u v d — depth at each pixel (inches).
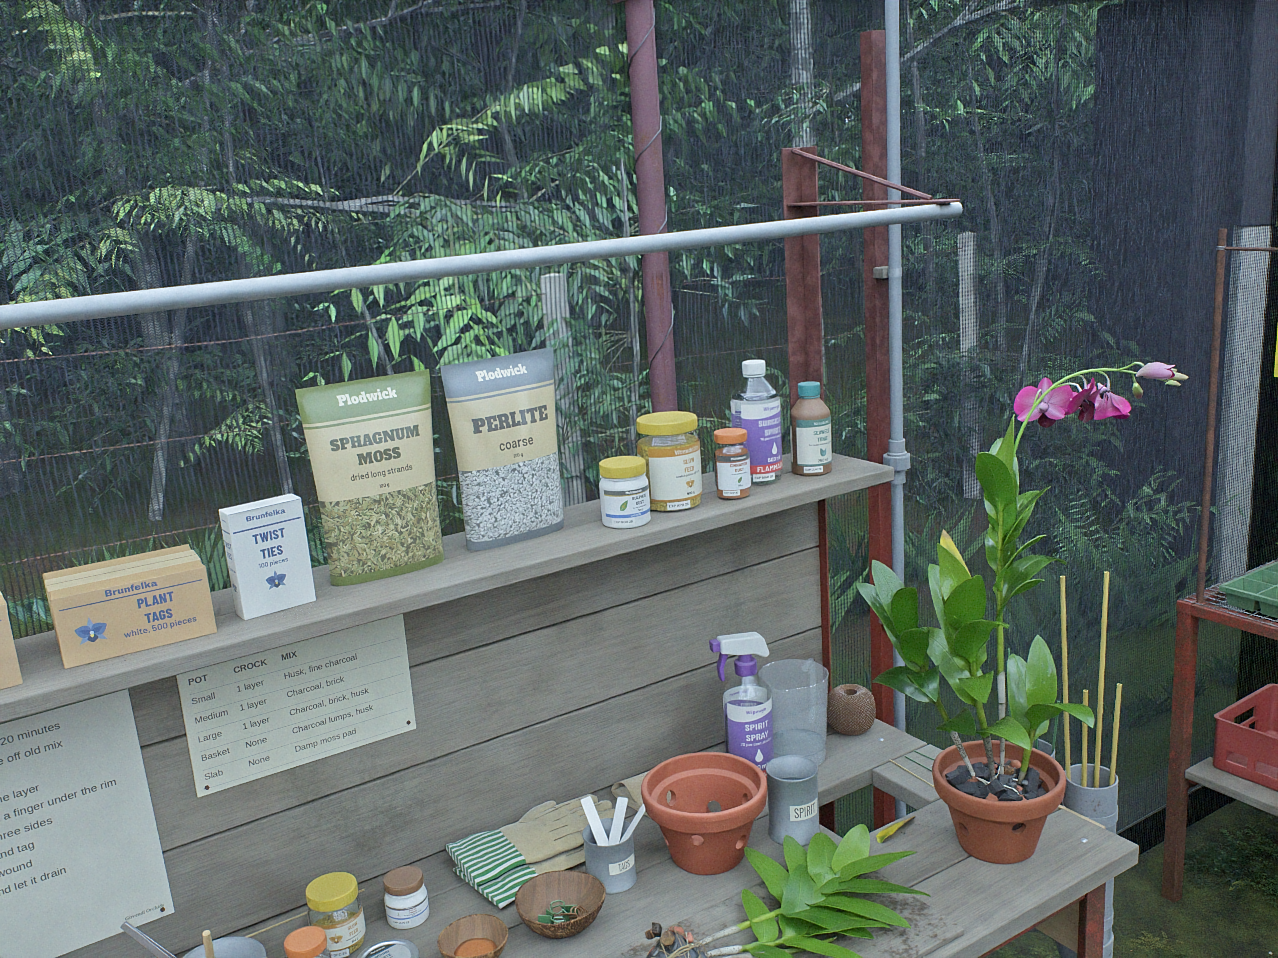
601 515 66.58
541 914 61.11
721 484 67.49
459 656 66.05
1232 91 104.92
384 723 64.08
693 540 73.65
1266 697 112.18
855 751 76.05
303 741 61.69
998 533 61.21
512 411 61.32
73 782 55.71
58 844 55.86
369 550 57.65
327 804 63.29
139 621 51.05
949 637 60.00
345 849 64.38
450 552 61.91
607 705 72.36
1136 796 130.62
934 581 61.35
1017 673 64.24
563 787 71.68
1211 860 117.78
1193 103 102.20
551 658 69.45
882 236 81.20
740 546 75.85
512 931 60.43
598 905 59.17
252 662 59.39
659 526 63.72
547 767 70.76
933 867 63.24
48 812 55.34
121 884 57.85
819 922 57.09
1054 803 61.28
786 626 79.39
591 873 63.09
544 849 65.56
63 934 56.76
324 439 56.00
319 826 63.27
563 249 51.50
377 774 64.60
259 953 53.73
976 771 64.18
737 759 66.99
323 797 63.34
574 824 67.38
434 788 66.74
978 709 61.11
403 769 65.75
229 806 60.30
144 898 58.61
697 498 66.64
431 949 59.47
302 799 62.44
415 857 66.89
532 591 67.87
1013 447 60.11
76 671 49.58
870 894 60.74
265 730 60.44
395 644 63.56
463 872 64.72
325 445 56.05
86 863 56.74
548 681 69.64
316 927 55.44
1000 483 60.13
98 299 41.79
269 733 60.59
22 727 54.02
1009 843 62.17
